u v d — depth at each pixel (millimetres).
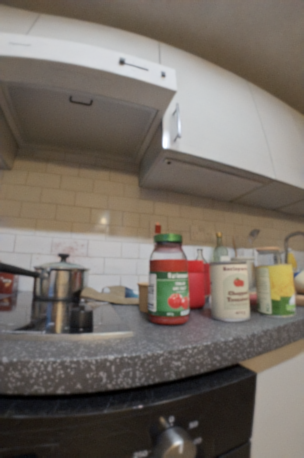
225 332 249
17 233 701
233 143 753
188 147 660
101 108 607
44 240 729
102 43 666
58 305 406
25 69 433
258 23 789
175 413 162
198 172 781
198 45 985
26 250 699
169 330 268
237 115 821
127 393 176
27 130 689
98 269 773
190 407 168
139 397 169
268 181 828
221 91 833
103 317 319
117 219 849
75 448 126
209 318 334
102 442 135
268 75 1121
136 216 882
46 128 688
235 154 739
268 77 1137
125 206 876
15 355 157
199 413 169
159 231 886
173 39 958
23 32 559
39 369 154
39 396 155
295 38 822
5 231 687
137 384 178
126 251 828
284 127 970
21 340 197
